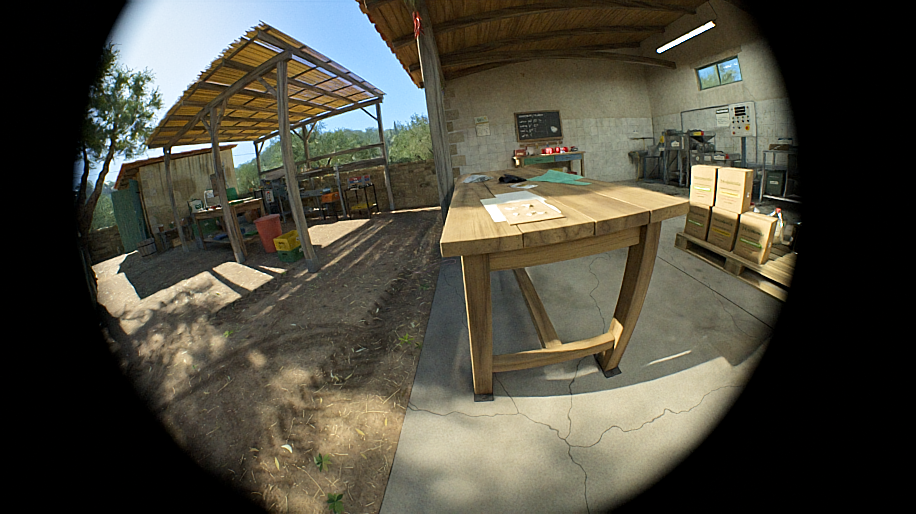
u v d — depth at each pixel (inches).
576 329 32.86
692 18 60.08
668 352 17.99
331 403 22.96
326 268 79.18
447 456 14.87
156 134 70.15
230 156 215.35
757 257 15.64
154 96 76.33
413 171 182.46
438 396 25.18
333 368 31.03
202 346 27.30
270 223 100.22
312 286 64.53
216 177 77.56
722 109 63.44
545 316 30.74
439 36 101.56
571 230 16.12
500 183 45.96
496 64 152.86
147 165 98.21
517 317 41.52
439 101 82.96
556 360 22.32
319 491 8.33
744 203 21.06
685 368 13.54
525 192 32.26
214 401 15.55
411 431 19.00
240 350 30.49
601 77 143.67
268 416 17.29
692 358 14.09
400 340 39.58
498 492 9.15
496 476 11.23
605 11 83.29
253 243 121.56
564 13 89.14
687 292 26.96
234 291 56.99
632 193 20.71
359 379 28.88
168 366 16.90
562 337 32.15
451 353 34.64
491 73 158.44
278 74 63.30
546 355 22.62
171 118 63.20
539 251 20.34
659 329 23.27
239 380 22.42
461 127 169.88
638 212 14.82
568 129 157.63
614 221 15.30
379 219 155.88
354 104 173.03
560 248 19.98
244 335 35.86
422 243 97.82
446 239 17.92
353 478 11.11
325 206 200.46
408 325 44.50
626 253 52.83
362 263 82.14
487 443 16.07
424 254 85.20
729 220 25.21
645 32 97.09
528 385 24.19
